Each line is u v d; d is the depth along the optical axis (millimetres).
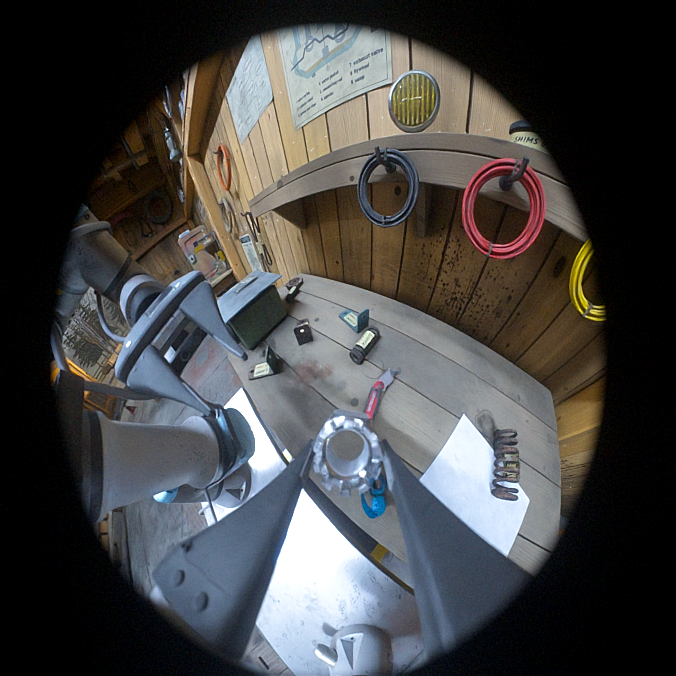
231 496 215
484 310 314
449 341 392
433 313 476
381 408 328
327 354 450
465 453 217
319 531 205
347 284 675
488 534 107
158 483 57
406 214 182
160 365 70
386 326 475
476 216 199
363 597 115
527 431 170
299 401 376
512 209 122
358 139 244
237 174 579
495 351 339
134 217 999
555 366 156
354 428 86
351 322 504
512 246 91
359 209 416
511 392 241
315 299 642
